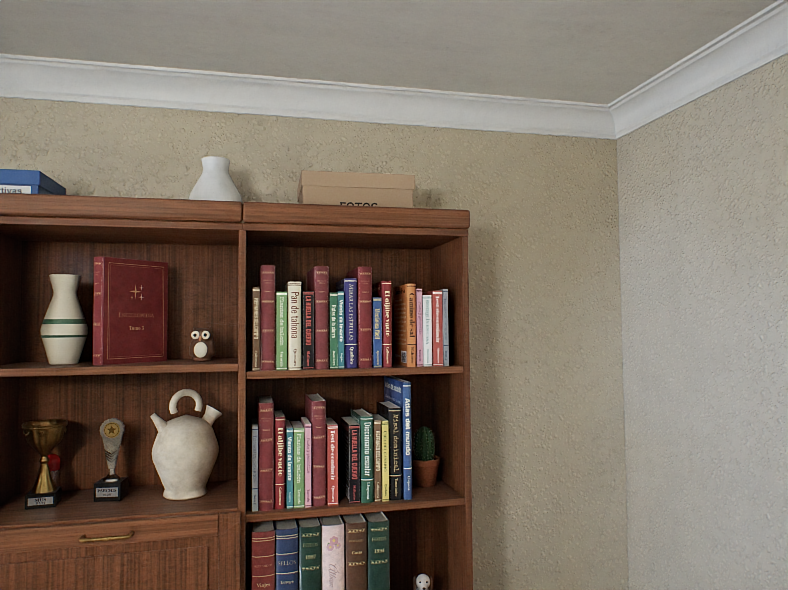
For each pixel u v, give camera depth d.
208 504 1.517
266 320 1.545
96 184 1.724
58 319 1.515
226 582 1.449
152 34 1.509
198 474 1.563
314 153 1.871
